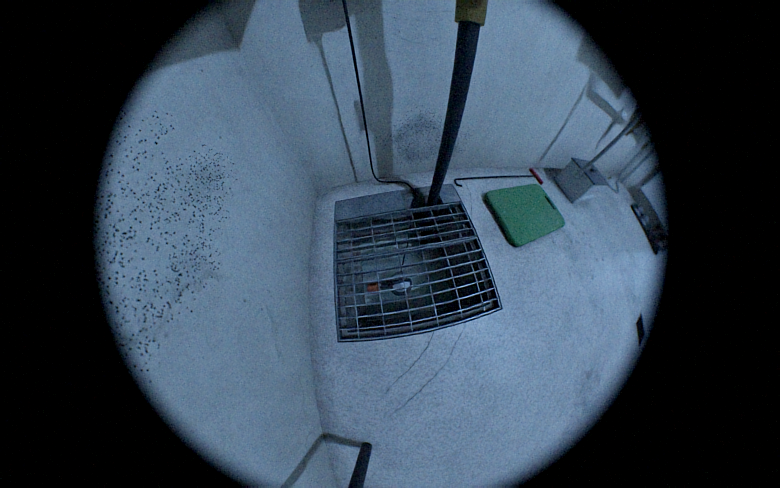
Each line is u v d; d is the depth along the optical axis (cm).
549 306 30.0
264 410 12.7
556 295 30.8
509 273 37.8
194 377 6.3
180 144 9.2
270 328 23.4
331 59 22.4
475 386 24.8
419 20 15.4
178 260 9.7
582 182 37.0
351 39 16.4
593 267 30.2
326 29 15.9
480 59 21.9
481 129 42.7
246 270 21.6
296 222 42.7
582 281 29.7
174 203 9.5
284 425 13.9
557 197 48.5
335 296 42.1
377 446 18.8
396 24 16.5
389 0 11.4
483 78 26.6
